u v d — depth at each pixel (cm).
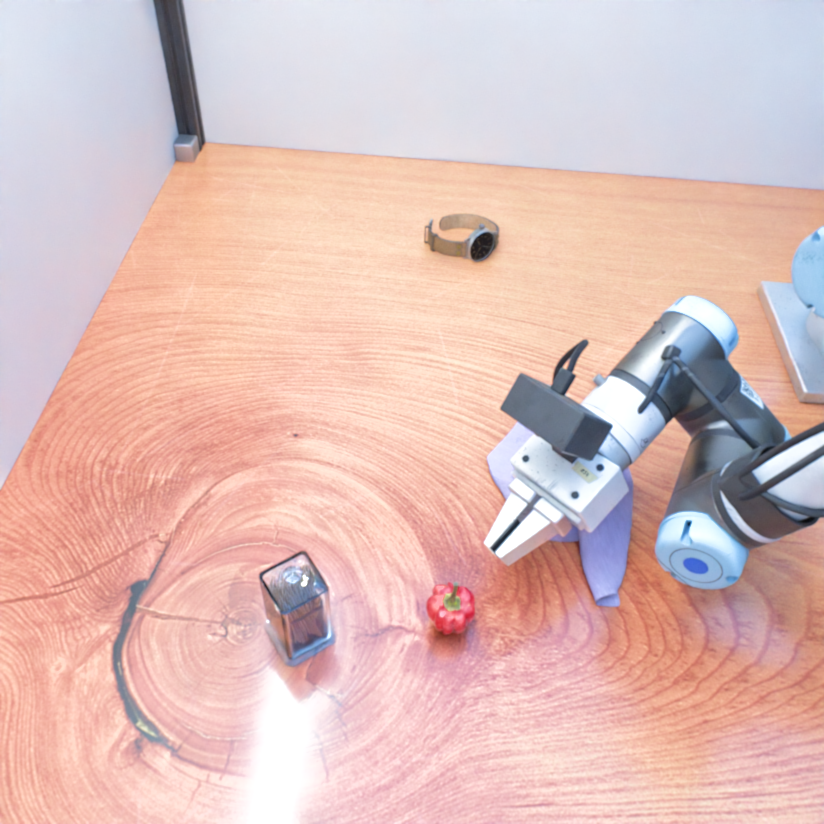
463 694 57.8
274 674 58.2
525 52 98.8
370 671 58.7
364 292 89.8
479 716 56.8
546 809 52.6
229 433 74.3
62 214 75.9
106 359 80.4
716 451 58.6
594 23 95.6
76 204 78.7
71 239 78.3
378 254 94.9
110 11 83.0
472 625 61.7
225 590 62.8
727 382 60.2
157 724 55.3
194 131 107.1
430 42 98.7
